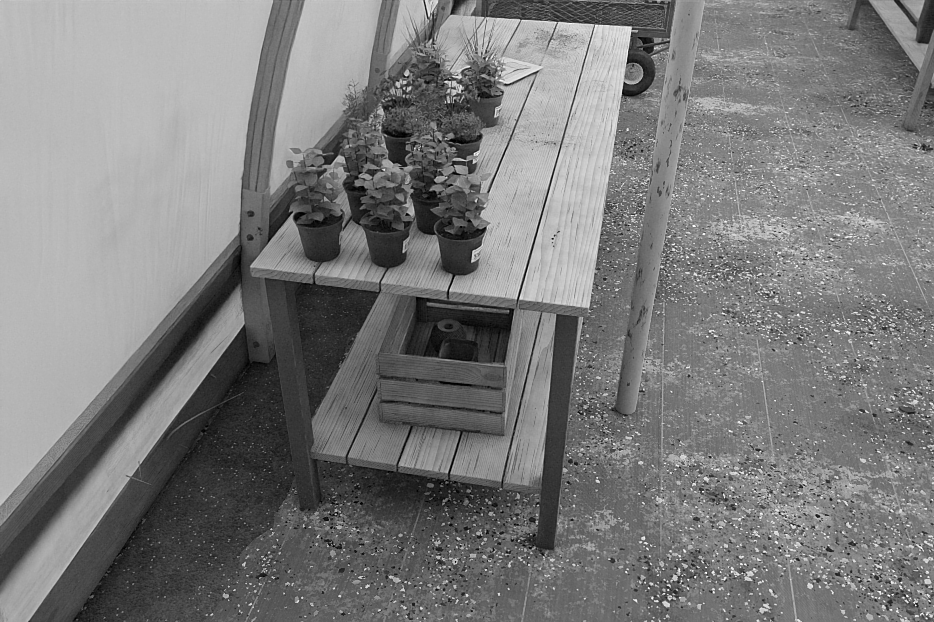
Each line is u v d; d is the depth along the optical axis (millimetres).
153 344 1991
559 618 1895
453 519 2130
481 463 2013
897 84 4796
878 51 5290
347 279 1684
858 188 3697
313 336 2752
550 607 1919
